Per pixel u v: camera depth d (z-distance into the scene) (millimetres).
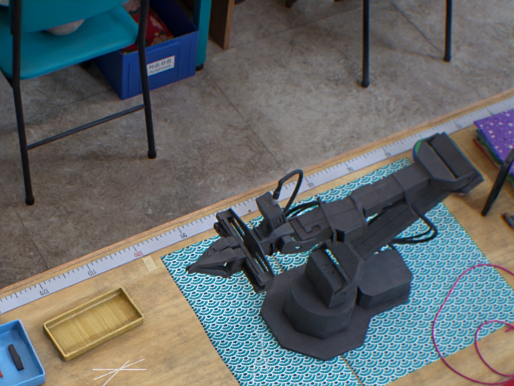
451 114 2291
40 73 2836
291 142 3302
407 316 1999
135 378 1920
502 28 3636
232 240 1687
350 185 2171
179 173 3225
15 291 2018
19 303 2002
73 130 3035
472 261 2072
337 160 2209
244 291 2024
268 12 3635
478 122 2218
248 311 2000
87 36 2893
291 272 2038
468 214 2137
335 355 1940
